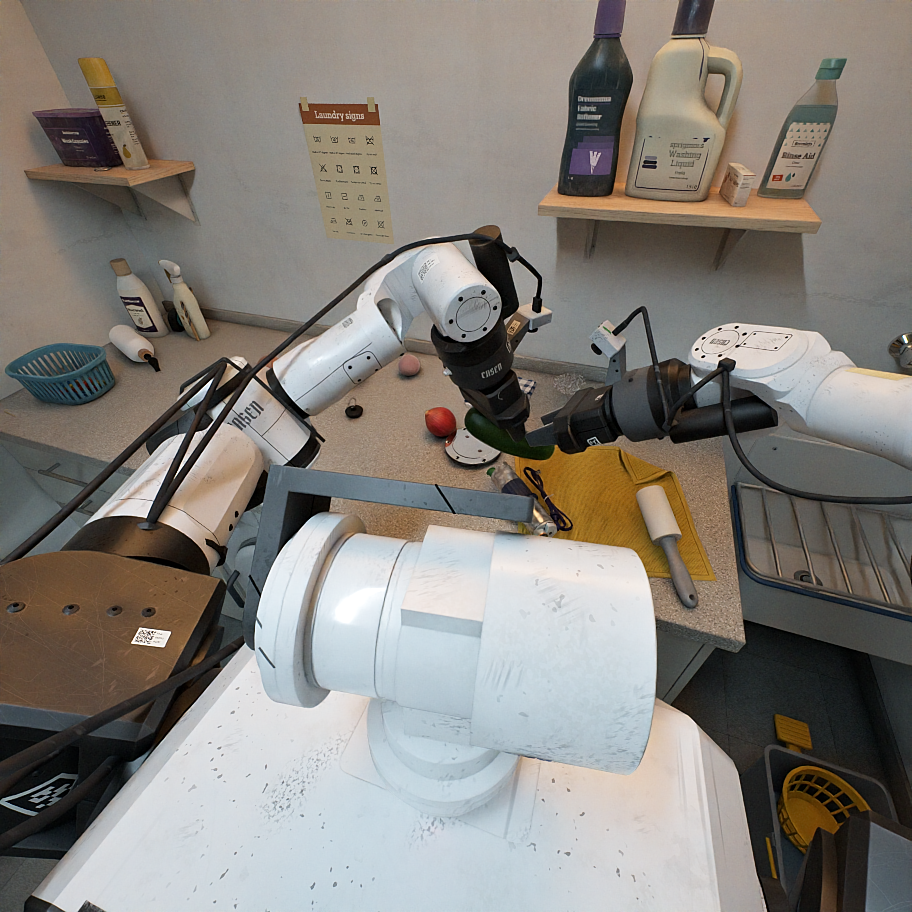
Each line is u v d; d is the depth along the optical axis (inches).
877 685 56.44
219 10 39.43
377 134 41.49
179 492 13.27
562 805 6.96
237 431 16.86
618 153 33.00
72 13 43.74
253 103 43.44
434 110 38.83
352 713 8.01
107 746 7.90
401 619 4.96
